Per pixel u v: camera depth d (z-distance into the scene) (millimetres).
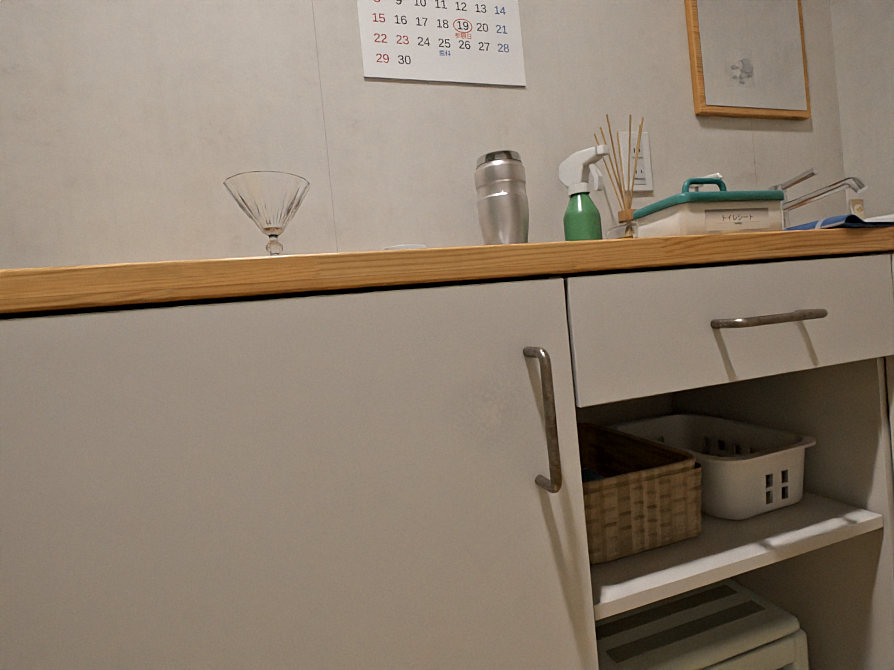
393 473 393
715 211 542
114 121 679
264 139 738
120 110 681
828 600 682
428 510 402
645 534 561
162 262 344
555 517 437
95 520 331
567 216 769
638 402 924
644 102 945
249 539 361
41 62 653
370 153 786
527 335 430
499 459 421
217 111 718
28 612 320
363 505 386
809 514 622
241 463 359
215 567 354
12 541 317
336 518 380
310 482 374
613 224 922
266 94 739
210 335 354
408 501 397
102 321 334
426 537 401
